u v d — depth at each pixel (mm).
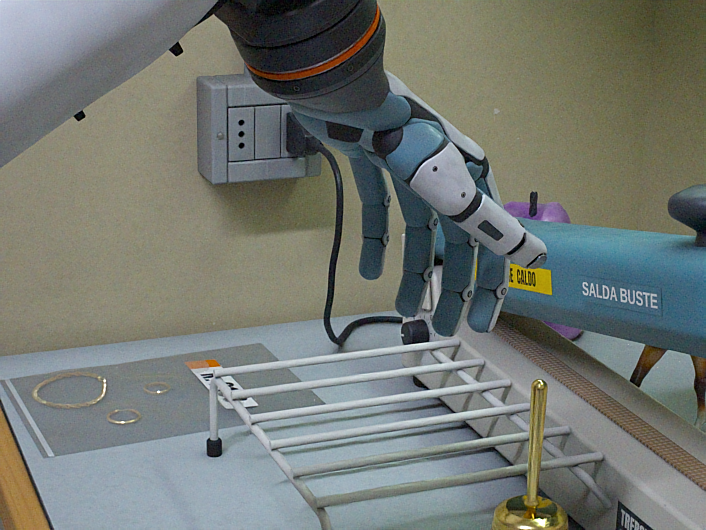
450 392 971
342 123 635
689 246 821
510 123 1320
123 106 1184
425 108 638
